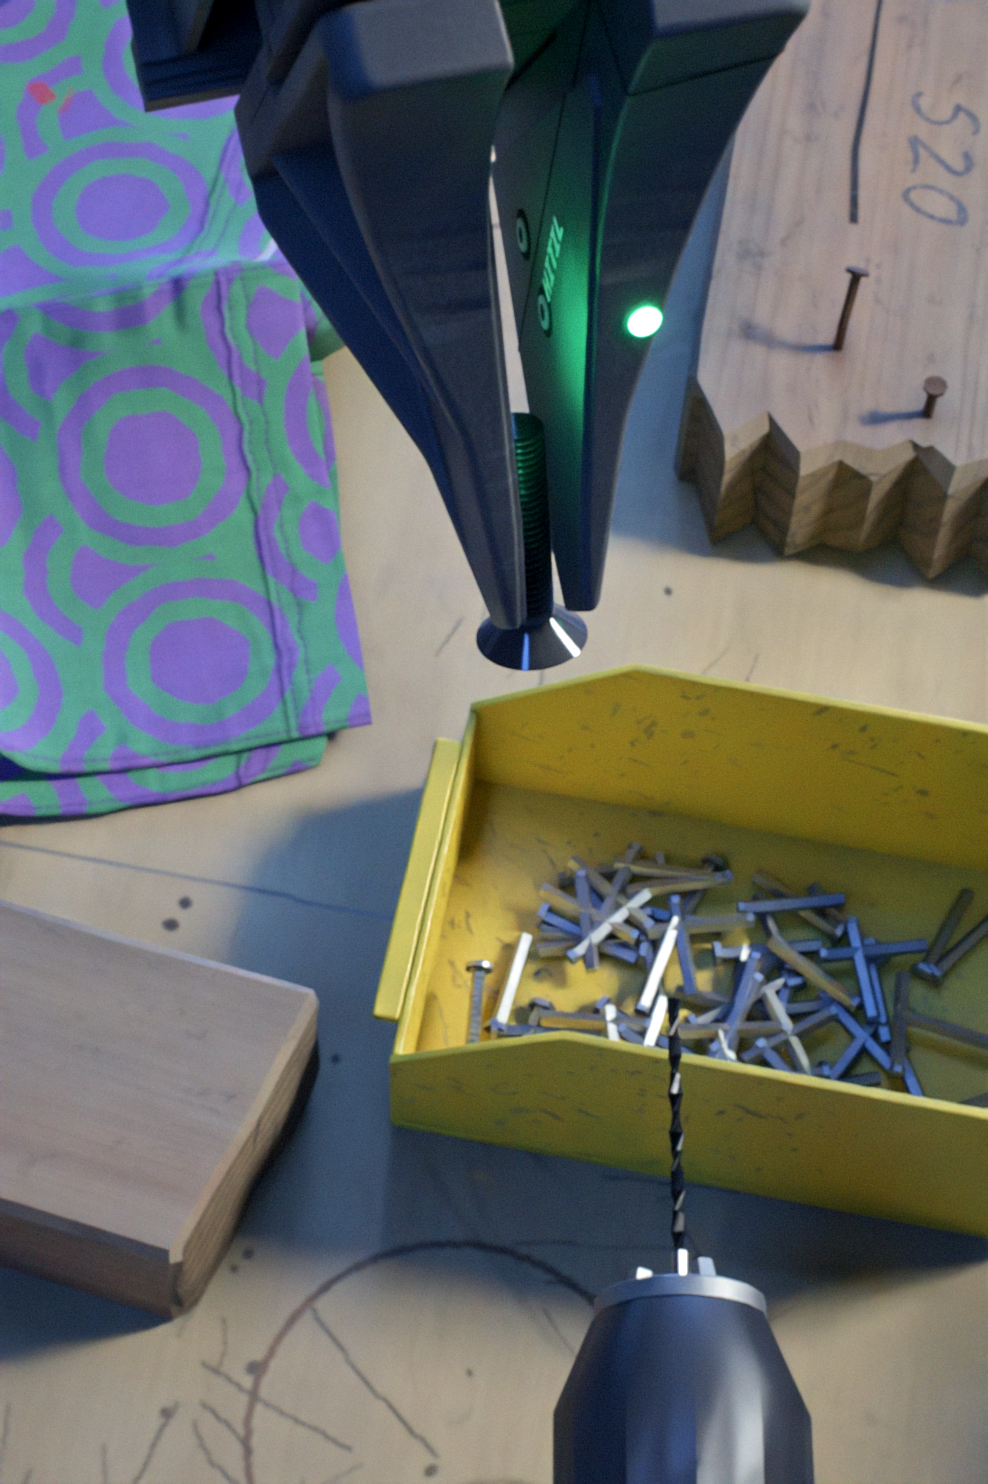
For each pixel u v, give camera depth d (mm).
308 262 401
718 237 788
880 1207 670
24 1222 624
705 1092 629
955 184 801
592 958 698
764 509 772
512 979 699
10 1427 645
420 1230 673
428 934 669
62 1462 641
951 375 765
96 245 820
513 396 804
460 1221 674
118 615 755
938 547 762
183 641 751
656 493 788
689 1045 695
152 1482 639
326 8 313
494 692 752
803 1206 678
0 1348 655
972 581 775
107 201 831
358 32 305
